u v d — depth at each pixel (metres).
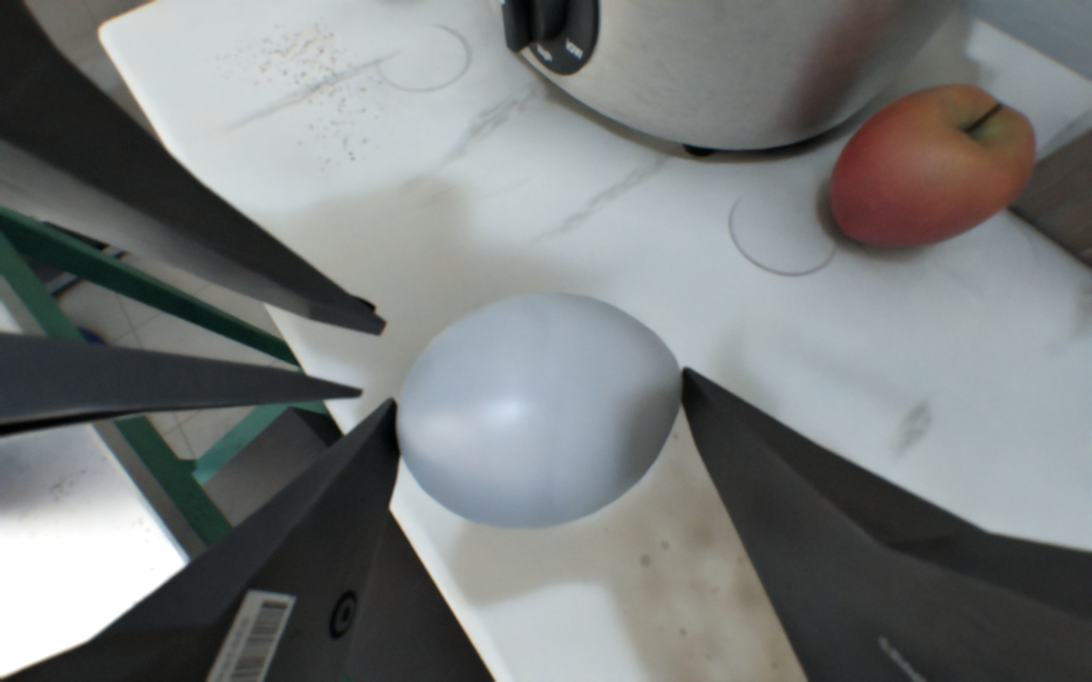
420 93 0.246
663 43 0.167
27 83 0.052
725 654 0.148
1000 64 0.249
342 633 0.075
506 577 0.157
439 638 0.503
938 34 0.259
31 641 0.176
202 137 0.236
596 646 0.149
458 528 0.163
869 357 0.186
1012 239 0.206
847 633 0.060
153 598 0.053
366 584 0.083
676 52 0.168
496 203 0.218
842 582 0.059
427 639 0.503
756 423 0.078
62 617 0.179
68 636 0.177
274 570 0.059
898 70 0.191
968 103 0.153
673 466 0.170
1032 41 0.275
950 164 0.146
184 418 0.924
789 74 0.166
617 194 0.219
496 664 0.149
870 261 0.203
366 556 0.083
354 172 0.226
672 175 0.223
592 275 0.202
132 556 0.187
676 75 0.176
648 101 0.193
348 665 0.495
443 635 0.504
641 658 0.148
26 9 0.065
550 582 0.156
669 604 0.153
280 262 0.070
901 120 0.156
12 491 0.198
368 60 0.257
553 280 0.201
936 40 0.257
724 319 0.193
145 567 0.186
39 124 0.053
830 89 0.176
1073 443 0.171
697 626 0.151
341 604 0.075
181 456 0.895
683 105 0.188
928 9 0.153
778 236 0.209
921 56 0.252
